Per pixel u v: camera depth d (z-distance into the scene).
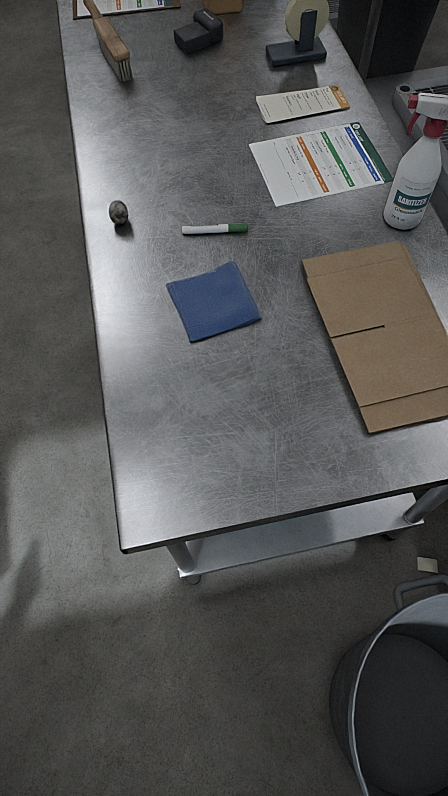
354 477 0.846
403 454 0.862
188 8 1.503
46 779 1.375
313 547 1.383
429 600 1.046
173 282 1.034
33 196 2.384
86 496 1.725
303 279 1.036
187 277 1.048
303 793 1.344
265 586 1.578
